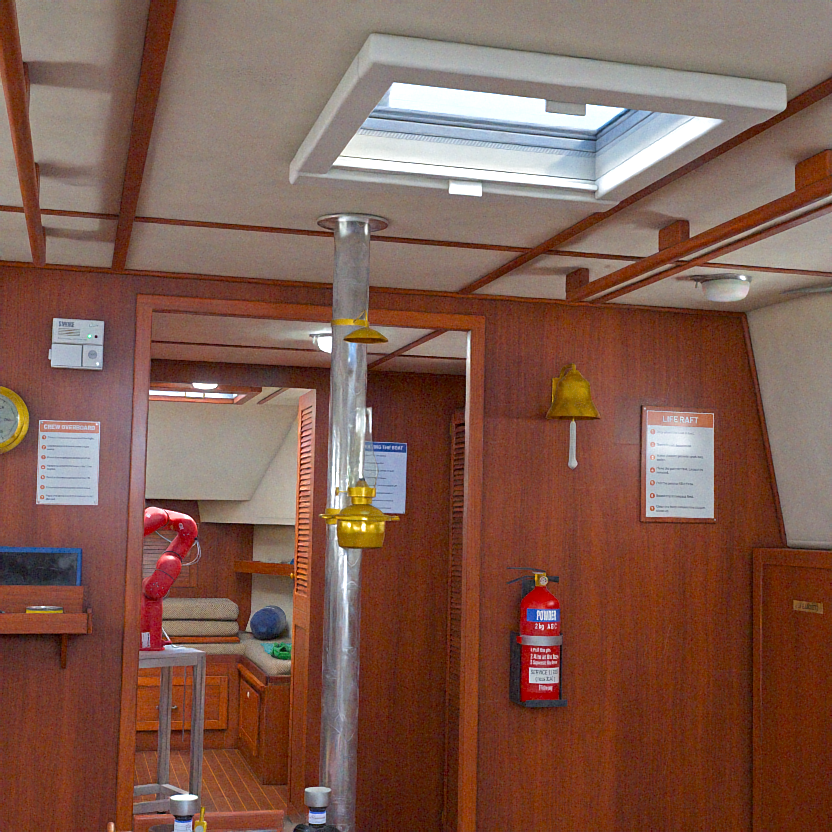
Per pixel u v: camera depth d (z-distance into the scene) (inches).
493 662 135.80
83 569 125.62
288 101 75.44
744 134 78.93
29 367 125.66
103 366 127.50
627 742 139.09
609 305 141.72
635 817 138.71
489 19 62.43
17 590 122.31
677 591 141.90
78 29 64.91
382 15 62.23
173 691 282.41
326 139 77.80
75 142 84.79
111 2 61.38
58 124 80.93
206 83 72.61
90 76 71.88
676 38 64.33
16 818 122.38
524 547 137.62
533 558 137.80
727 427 144.93
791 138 80.44
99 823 124.31
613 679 139.19
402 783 208.14
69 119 79.85
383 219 104.09
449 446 214.29
